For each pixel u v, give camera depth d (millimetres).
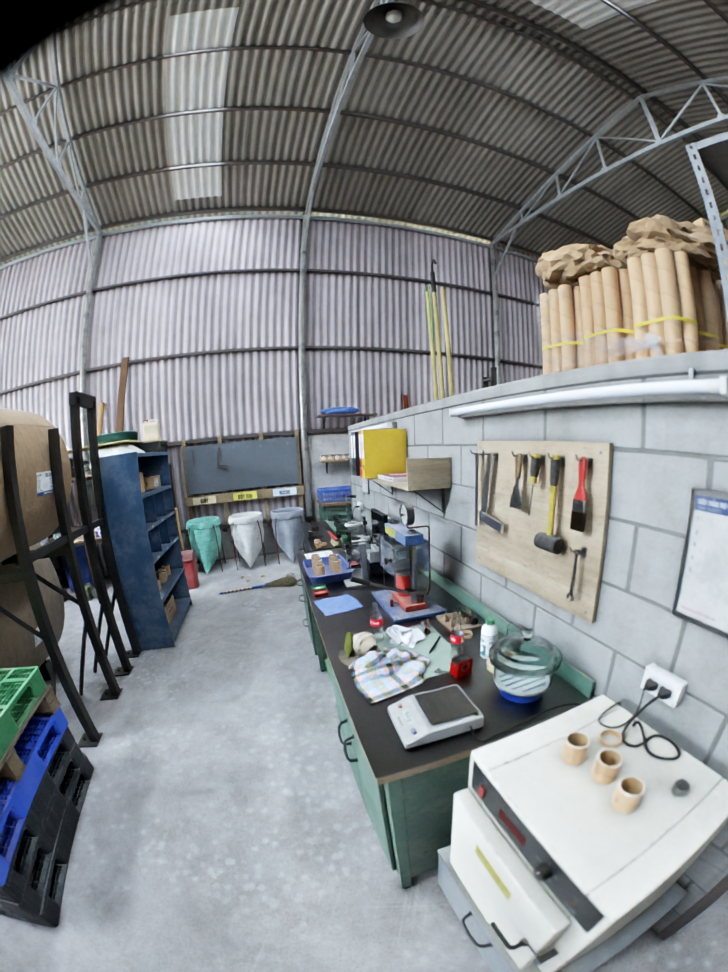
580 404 987
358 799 1527
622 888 399
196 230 3799
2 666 1329
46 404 3624
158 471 3252
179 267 3932
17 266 2528
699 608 735
